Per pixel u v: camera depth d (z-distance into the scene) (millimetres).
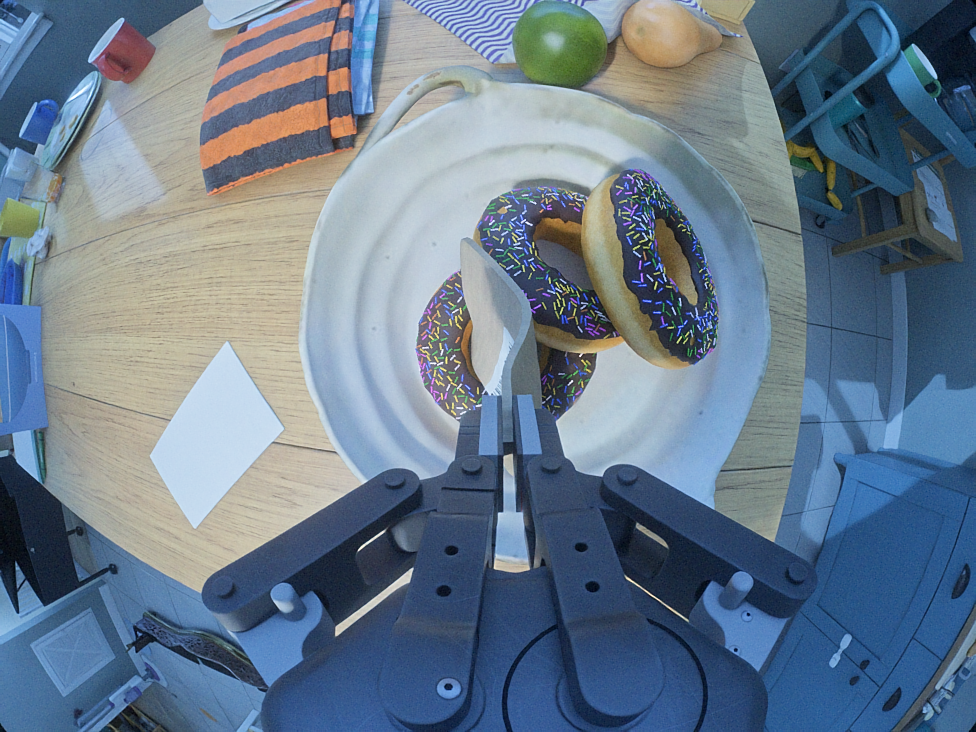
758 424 244
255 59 207
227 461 265
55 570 696
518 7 238
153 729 1175
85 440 283
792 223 236
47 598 583
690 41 184
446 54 246
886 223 879
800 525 965
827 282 934
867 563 633
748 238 172
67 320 280
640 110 240
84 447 284
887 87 426
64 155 280
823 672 602
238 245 260
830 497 955
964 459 472
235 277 261
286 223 258
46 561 650
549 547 62
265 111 215
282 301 259
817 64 487
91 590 1028
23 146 502
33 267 285
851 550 727
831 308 939
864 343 929
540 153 208
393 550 89
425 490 91
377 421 210
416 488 85
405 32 247
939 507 403
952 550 305
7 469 573
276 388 262
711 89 235
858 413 939
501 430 109
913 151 464
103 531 287
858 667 459
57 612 687
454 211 227
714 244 193
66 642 656
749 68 230
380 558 86
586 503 78
